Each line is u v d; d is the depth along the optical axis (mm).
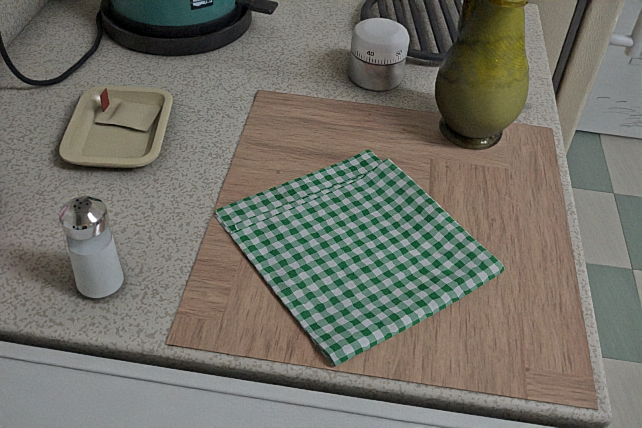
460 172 670
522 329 538
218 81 759
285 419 486
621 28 2005
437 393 496
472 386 498
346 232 596
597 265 1850
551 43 1010
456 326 536
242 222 599
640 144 2251
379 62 735
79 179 634
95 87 711
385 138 701
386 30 737
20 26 805
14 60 767
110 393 492
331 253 578
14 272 551
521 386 500
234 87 753
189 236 590
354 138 698
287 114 721
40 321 519
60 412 479
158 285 550
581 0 959
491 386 499
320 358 508
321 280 556
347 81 774
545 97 774
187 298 541
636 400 1555
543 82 796
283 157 670
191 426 478
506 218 627
